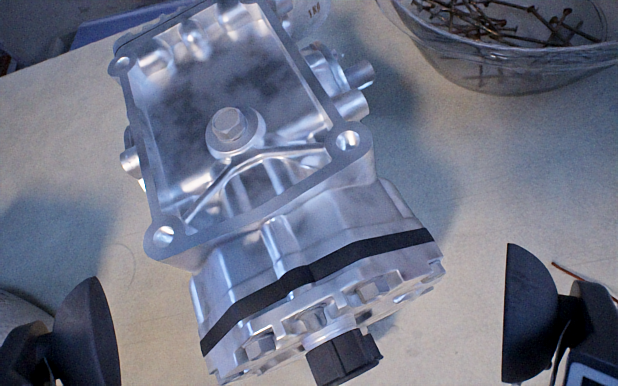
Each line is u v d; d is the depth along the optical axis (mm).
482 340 236
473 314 244
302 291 135
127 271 333
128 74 212
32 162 435
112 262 342
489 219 266
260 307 140
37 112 475
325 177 149
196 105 203
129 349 301
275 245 146
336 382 134
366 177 167
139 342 301
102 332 122
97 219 370
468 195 278
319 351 142
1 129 481
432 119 313
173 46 231
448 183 286
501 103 302
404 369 241
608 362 65
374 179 179
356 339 144
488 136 293
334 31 390
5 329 264
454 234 269
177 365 284
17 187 424
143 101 214
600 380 66
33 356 94
